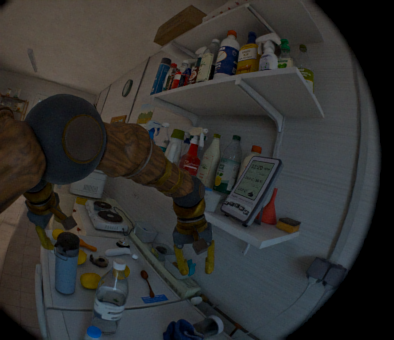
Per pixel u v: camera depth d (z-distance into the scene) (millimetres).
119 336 410
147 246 1078
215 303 669
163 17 1281
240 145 819
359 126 364
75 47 2122
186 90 738
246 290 580
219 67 618
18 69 3395
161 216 1193
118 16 1359
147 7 1180
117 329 442
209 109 902
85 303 524
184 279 800
